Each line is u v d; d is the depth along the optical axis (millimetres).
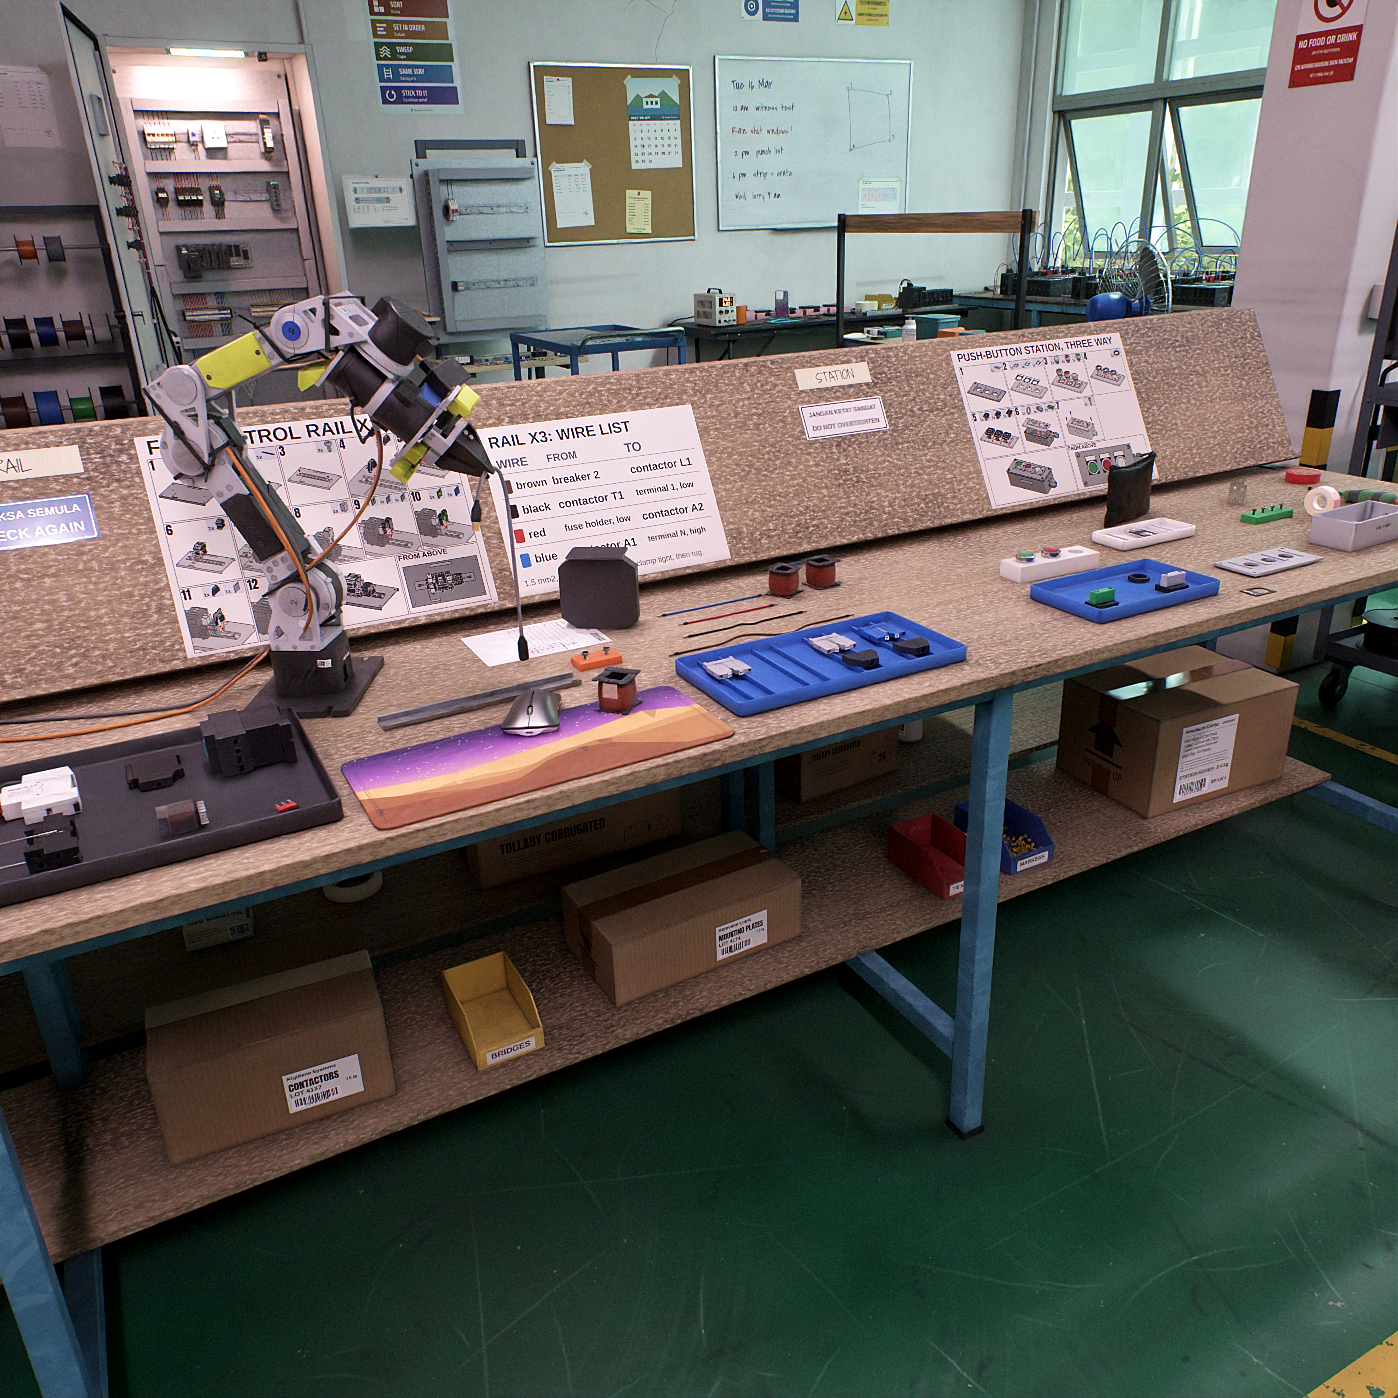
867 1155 1756
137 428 1505
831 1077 1913
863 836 2292
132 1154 1577
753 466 1876
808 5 6231
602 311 6235
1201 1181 1694
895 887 2118
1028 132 7012
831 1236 1622
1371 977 2115
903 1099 1862
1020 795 2429
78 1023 1799
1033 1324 1489
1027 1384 1416
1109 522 2026
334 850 1080
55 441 1463
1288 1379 1416
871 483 1967
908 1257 1587
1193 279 5707
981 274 7351
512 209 5476
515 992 1832
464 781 1195
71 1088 1702
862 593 1737
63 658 1431
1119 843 2238
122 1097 1680
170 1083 1508
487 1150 1790
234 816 1142
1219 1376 1421
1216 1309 1503
